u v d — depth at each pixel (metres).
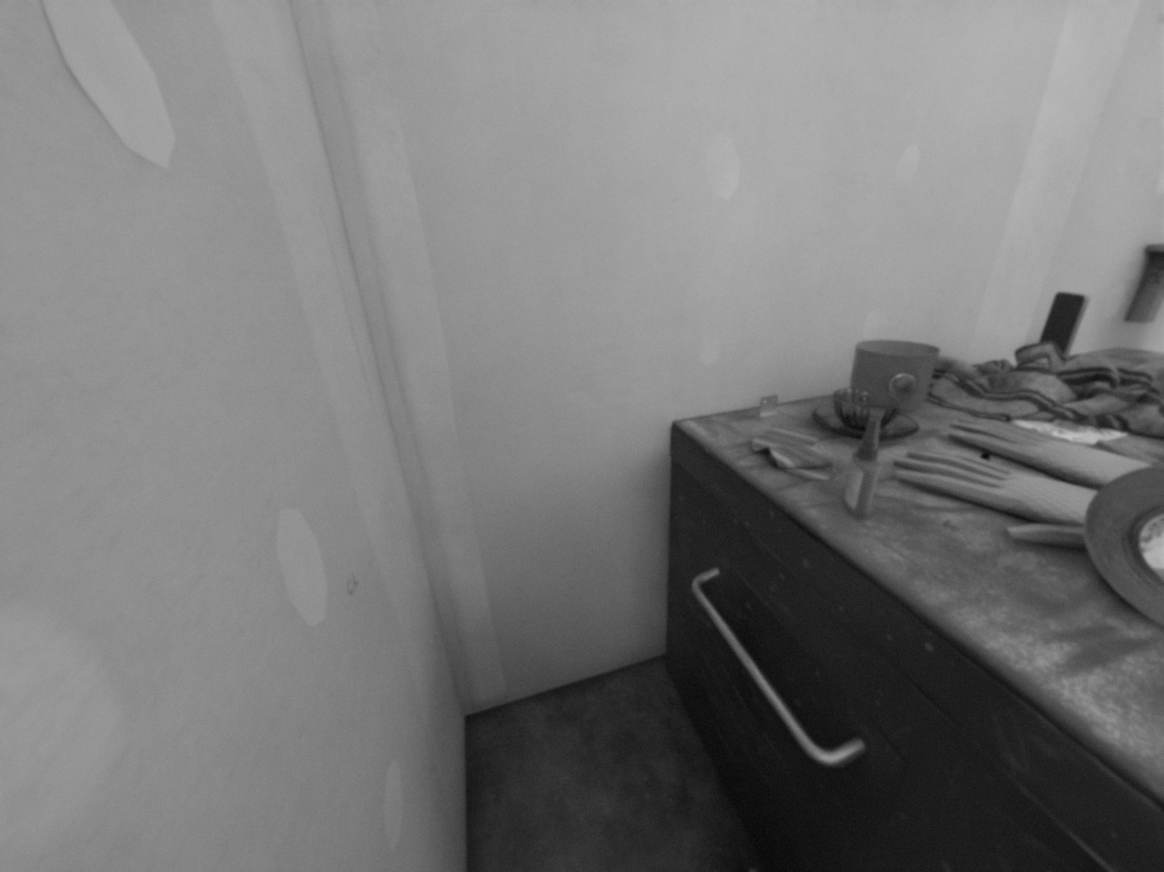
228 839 0.199
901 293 0.908
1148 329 1.197
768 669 0.564
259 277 0.314
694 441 0.670
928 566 0.385
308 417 0.363
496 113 0.597
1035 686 0.279
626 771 0.862
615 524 0.911
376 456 0.563
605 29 0.599
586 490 0.860
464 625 0.893
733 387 0.872
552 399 0.771
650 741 0.912
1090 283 1.063
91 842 0.139
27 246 0.148
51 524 0.142
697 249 0.748
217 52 0.303
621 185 0.676
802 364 0.901
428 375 0.695
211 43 0.296
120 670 0.158
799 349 0.885
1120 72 0.867
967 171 0.847
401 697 0.509
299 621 0.295
